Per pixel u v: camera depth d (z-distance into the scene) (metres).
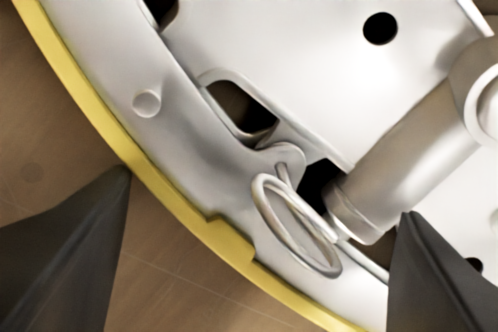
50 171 0.167
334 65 0.159
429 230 0.156
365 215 0.167
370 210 0.166
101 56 0.150
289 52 0.157
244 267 0.170
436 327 0.135
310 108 0.162
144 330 0.184
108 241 0.148
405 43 0.159
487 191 0.175
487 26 0.158
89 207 0.141
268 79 0.159
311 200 0.178
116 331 0.183
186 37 0.154
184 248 0.178
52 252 0.122
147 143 0.158
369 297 0.179
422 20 0.157
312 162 0.167
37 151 0.165
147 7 0.153
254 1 0.152
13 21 0.154
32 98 0.160
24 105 0.161
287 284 0.175
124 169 0.163
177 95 0.154
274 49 0.156
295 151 0.162
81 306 0.136
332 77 0.160
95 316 0.148
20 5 0.143
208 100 0.162
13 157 0.164
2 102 0.160
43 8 0.146
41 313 0.112
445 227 0.178
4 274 0.114
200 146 0.159
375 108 0.164
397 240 0.166
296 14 0.154
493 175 0.173
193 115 0.156
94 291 0.144
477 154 0.171
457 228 0.178
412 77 0.162
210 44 0.155
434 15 0.157
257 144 0.165
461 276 0.138
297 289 0.177
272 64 0.158
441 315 0.133
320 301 0.178
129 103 0.154
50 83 0.160
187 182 0.162
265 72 0.158
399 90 0.163
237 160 0.161
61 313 0.123
